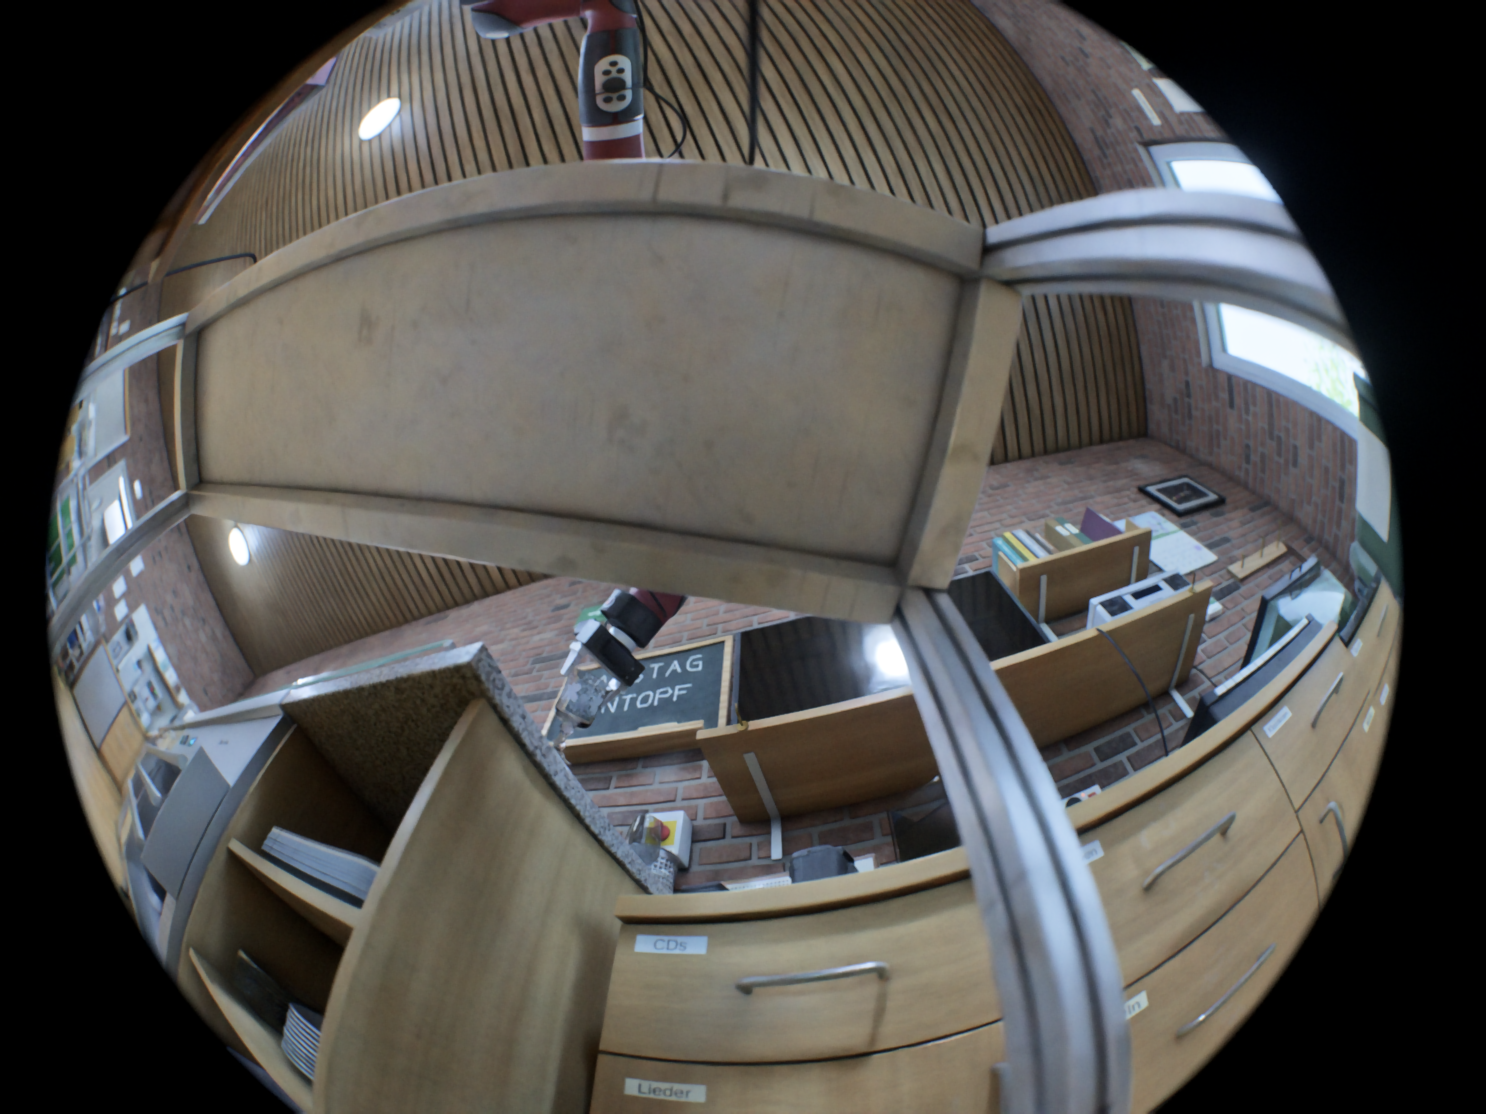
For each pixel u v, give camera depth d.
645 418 0.351
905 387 0.328
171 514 0.311
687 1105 0.212
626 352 0.326
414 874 0.257
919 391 0.328
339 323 0.297
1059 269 0.166
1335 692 0.159
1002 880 0.168
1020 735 0.225
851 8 0.851
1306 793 0.133
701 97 1.373
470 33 0.797
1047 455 2.163
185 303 1.340
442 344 0.318
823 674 1.057
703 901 0.409
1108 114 0.651
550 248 0.284
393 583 2.779
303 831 0.430
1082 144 1.081
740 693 1.088
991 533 1.677
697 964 0.357
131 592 1.633
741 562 0.363
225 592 2.991
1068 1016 0.080
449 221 0.241
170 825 0.180
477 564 2.677
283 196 1.218
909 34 0.941
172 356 1.608
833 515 0.381
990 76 1.008
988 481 2.087
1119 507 1.510
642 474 0.372
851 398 0.336
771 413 0.345
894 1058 0.218
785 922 0.379
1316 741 0.160
